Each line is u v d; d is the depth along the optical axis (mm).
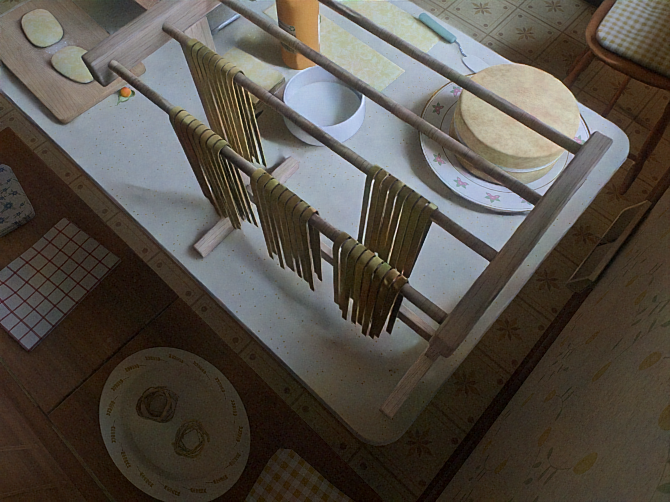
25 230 1217
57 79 960
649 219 1522
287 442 1008
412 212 386
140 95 961
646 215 1622
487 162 398
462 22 2101
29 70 970
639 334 826
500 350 1501
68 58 965
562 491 641
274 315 771
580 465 651
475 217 844
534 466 802
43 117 938
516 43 2048
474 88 433
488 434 1283
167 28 464
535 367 1387
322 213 848
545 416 954
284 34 459
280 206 388
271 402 1042
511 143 783
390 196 392
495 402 1419
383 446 1385
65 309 1122
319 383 726
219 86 467
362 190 868
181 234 831
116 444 983
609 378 797
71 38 1007
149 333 1106
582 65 1501
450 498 1137
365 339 754
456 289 789
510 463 929
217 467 970
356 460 1370
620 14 1457
